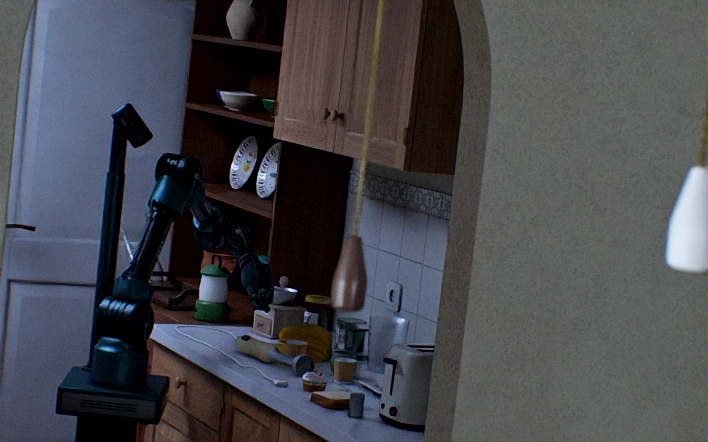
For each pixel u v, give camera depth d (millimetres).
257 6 6557
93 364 5307
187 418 5568
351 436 4537
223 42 6445
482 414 3867
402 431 4661
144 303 5287
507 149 3806
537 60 3807
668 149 3970
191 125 6754
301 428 4844
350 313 6002
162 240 5370
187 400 5576
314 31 5635
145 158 6961
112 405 5229
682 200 633
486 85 3790
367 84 5293
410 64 5062
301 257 6034
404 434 4628
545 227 3869
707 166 4018
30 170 6786
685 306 4044
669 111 3958
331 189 6046
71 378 5344
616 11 3870
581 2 3832
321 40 5586
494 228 3819
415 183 5671
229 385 5292
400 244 5719
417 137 5069
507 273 3846
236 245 5605
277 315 5801
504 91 3785
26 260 6821
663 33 3925
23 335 6857
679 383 4065
